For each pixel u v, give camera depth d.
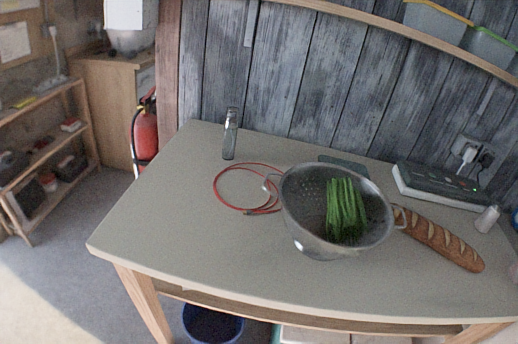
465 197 0.681
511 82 0.459
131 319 1.058
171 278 0.430
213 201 0.592
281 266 0.477
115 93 1.529
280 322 0.680
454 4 0.538
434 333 0.661
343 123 0.834
